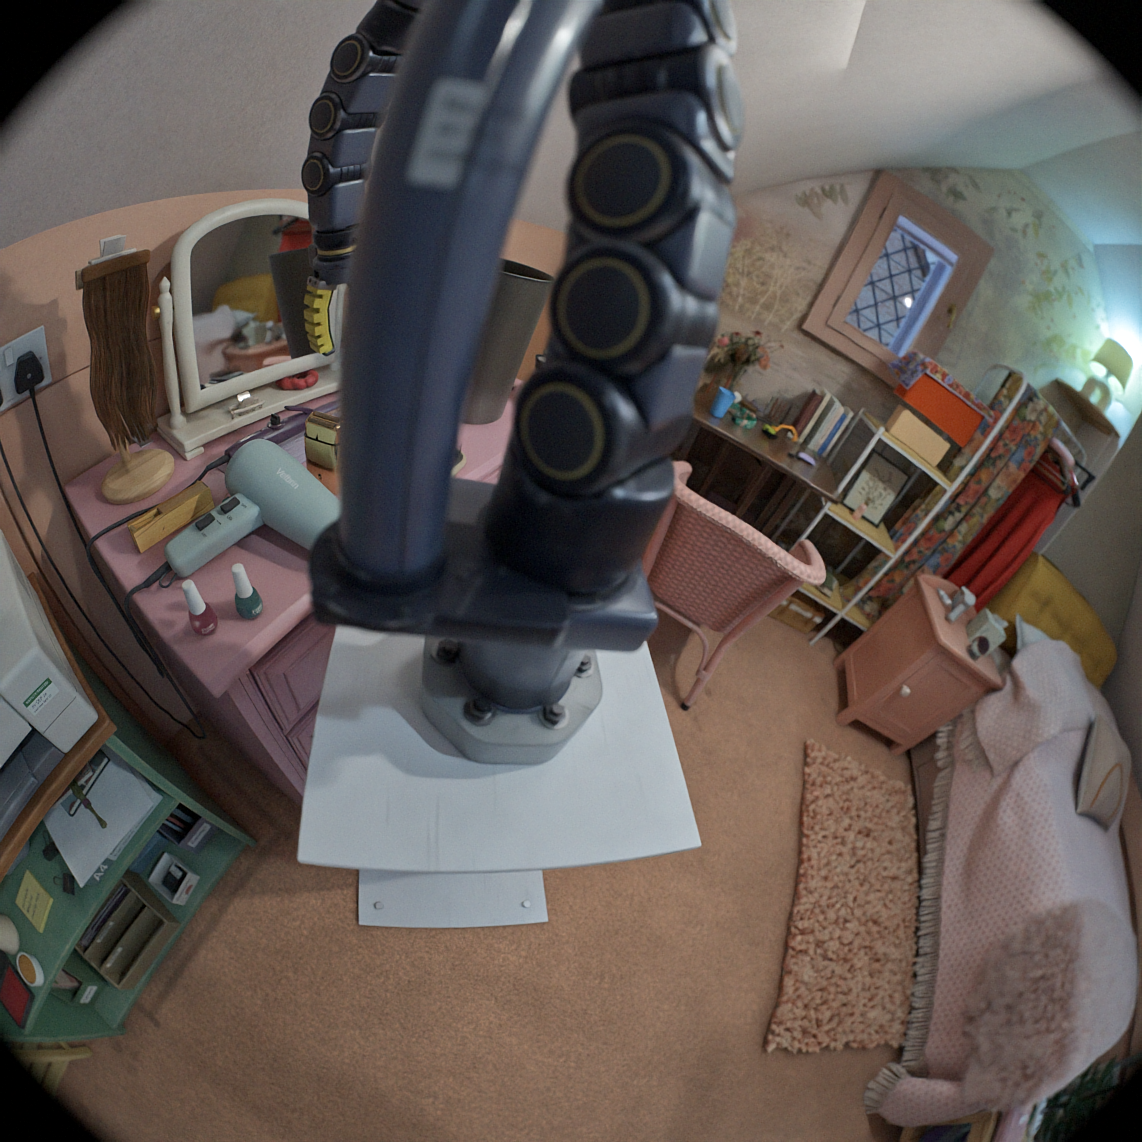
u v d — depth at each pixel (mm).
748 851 1132
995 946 608
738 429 1442
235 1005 435
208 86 131
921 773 1472
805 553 1287
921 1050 527
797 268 1415
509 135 79
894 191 997
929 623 1348
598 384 164
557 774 353
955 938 772
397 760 314
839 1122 439
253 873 678
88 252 203
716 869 1067
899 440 1380
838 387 1642
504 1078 535
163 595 334
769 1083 582
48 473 309
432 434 146
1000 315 1094
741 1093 561
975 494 1361
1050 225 689
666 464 237
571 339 168
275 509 405
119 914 356
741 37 312
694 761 1318
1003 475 1264
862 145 769
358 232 94
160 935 403
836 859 1145
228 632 346
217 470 480
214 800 744
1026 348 1101
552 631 217
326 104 157
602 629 251
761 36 302
